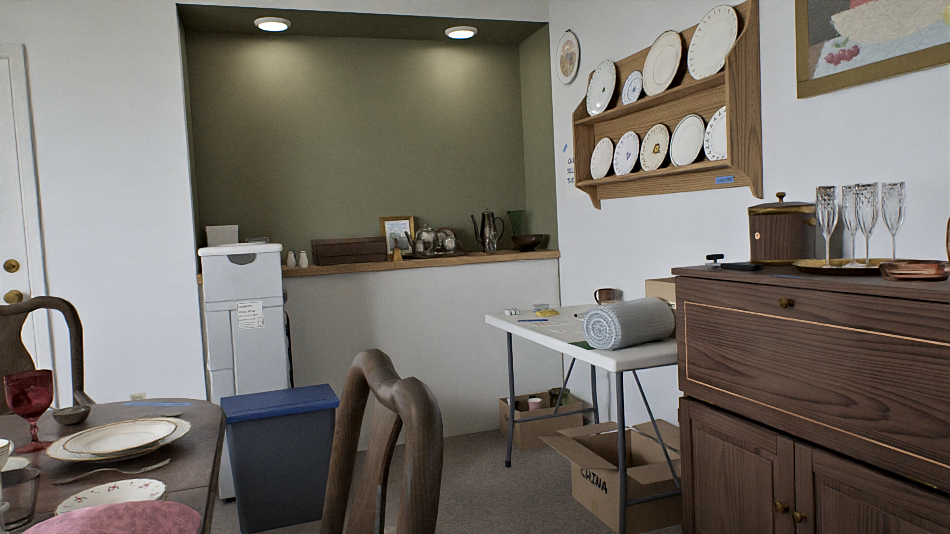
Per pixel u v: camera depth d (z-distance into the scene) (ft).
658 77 8.853
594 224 11.164
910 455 4.364
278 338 9.719
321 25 11.759
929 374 4.200
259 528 8.605
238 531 8.677
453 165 13.335
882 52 5.845
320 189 12.520
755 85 7.330
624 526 7.213
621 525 7.217
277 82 12.189
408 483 2.164
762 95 7.347
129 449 4.323
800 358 5.199
